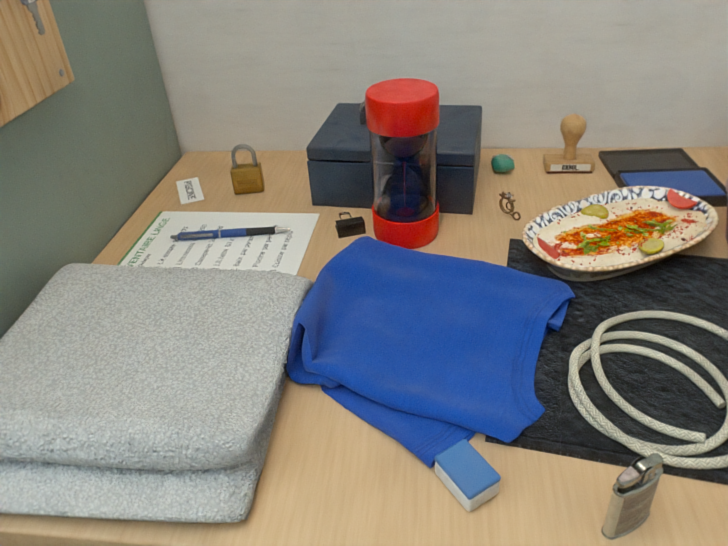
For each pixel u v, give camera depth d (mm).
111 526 405
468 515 395
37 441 406
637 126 824
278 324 507
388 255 633
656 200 651
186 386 451
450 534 385
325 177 731
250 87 862
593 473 415
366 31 799
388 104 573
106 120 714
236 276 566
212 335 500
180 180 844
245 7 801
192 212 761
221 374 460
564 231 616
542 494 404
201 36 830
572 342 518
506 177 787
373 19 789
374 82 835
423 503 404
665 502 394
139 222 751
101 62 702
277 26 810
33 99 566
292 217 734
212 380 455
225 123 898
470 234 678
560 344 517
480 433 449
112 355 488
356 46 811
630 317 532
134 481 409
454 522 392
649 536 376
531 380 482
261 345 487
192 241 703
